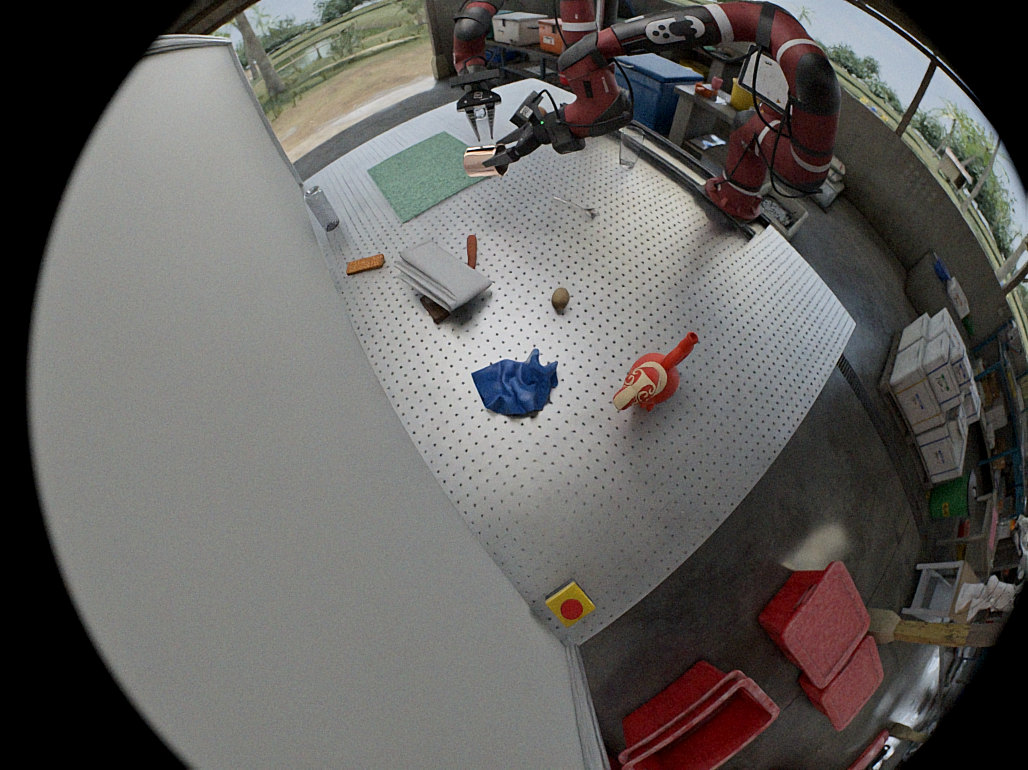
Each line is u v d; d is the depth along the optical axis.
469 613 0.332
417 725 0.120
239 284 0.252
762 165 0.704
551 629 0.570
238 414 0.174
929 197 1.205
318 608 0.139
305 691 0.080
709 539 1.324
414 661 0.178
